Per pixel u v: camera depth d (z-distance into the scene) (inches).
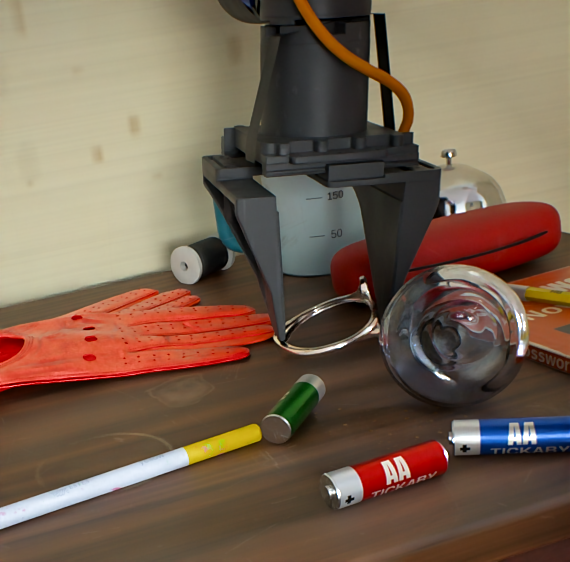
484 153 31.82
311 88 18.78
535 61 31.18
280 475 15.42
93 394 19.96
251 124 19.29
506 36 30.53
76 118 27.20
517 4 30.25
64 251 28.49
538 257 23.53
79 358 20.67
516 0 30.19
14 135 26.83
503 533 13.43
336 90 18.82
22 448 17.88
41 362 20.60
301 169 18.81
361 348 20.24
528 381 17.45
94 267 28.97
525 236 22.78
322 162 18.78
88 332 21.74
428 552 13.11
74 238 28.44
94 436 17.93
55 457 17.30
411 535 13.22
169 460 15.90
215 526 14.21
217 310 23.12
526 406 16.50
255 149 19.39
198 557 13.47
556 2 30.65
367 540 13.26
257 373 19.75
